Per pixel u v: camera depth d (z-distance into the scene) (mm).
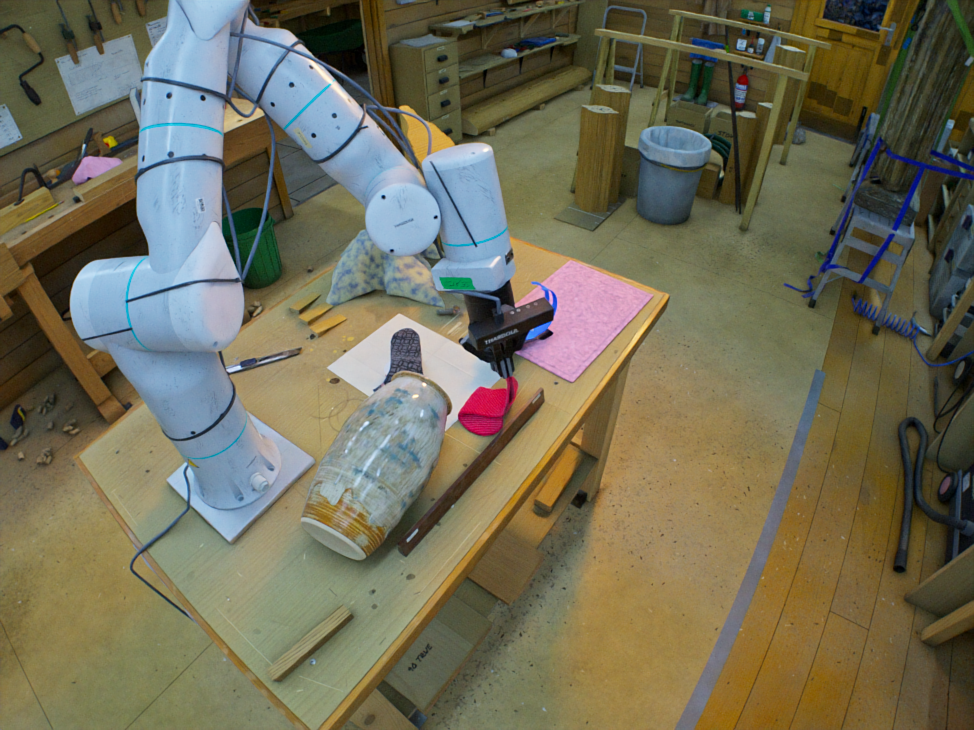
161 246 537
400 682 1079
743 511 1649
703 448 1839
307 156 3821
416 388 806
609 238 2835
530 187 3286
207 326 558
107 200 1612
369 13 2945
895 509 1595
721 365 2130
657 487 1735
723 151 3035
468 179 662
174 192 531
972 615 1093
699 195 3195
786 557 1519
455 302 1183
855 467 1735
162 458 891
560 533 1631
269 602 708
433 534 786
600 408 1395
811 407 1948
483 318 791
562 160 3580
